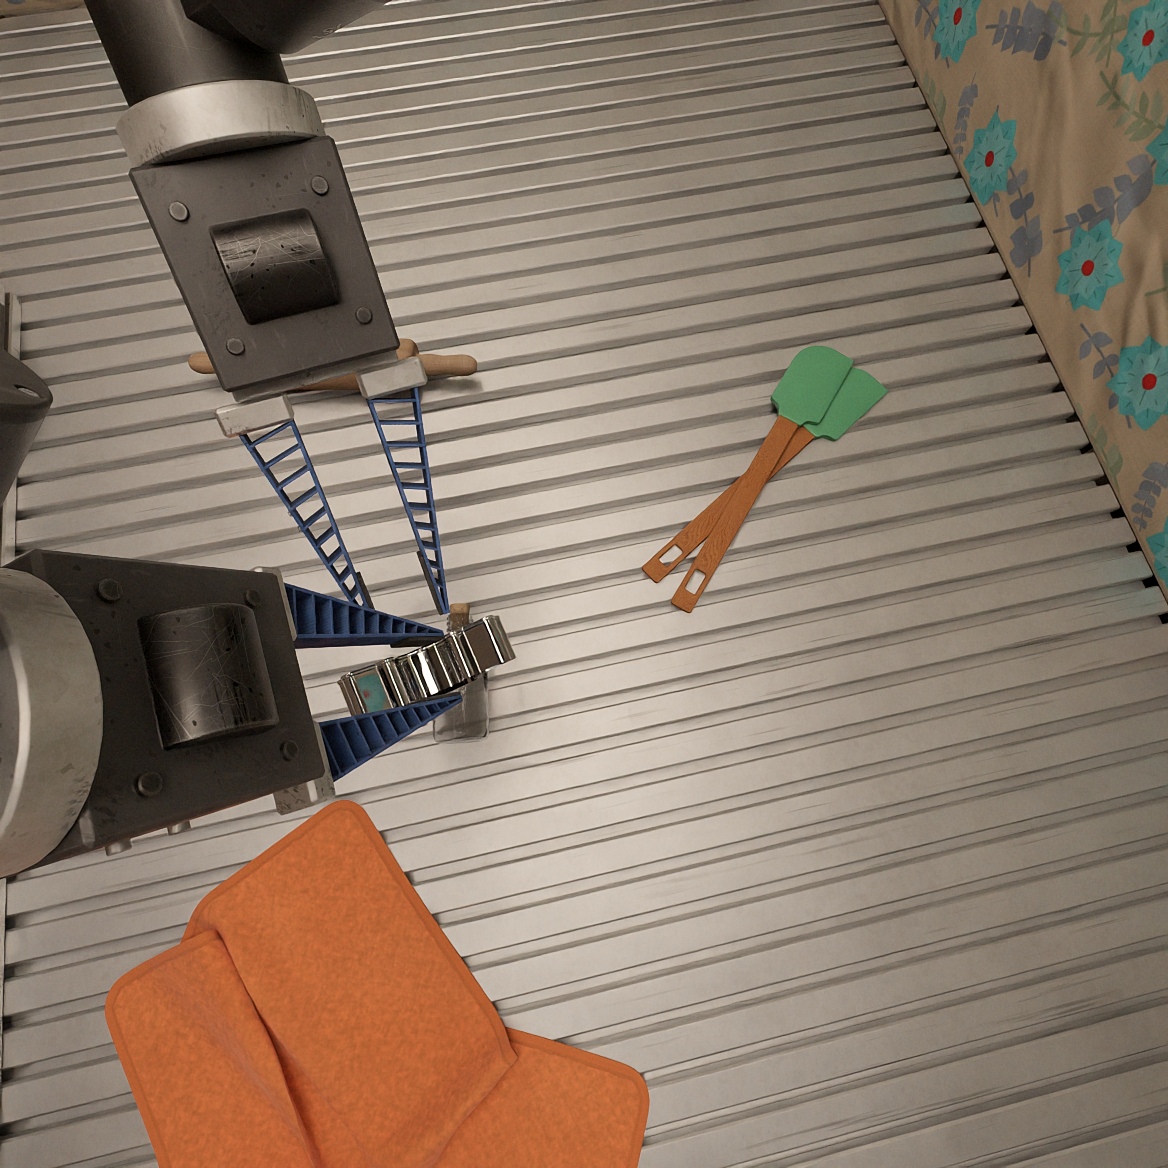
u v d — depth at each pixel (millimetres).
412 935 454
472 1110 407
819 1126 428
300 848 469
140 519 539
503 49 695
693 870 470
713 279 616
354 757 250
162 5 211
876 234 634
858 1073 447
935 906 467
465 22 705
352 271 259
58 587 156
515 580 529
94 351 583
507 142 660
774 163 657
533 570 532
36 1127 429
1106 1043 444
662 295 610
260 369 257
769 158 659
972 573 538
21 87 669
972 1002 450
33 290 600
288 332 257
